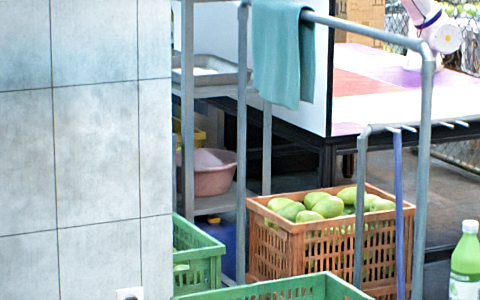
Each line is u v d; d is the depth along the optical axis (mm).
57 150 3372
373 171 7222
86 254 3501
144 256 3596
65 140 3376
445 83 5806
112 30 3356
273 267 4426
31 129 3318
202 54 5031
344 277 4416
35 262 3430
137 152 3494
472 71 7426
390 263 4502
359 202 3865
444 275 5537
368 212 4540
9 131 3288
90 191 3455
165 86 3481
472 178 7132
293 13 3179
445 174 7201
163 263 3633
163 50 3447
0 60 3222
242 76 3526
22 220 3376
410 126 3879
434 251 5147
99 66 3366
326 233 4370
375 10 7627
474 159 7557
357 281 3943
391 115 5102
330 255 4359
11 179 3328
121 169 3484
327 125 4700
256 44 3389
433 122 3919
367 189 4744
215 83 4659
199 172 4770
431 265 5662
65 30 3289
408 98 5445
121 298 3587
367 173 7176
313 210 4481
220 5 5338
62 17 3274
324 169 4767
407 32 7555
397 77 5916
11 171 3322
